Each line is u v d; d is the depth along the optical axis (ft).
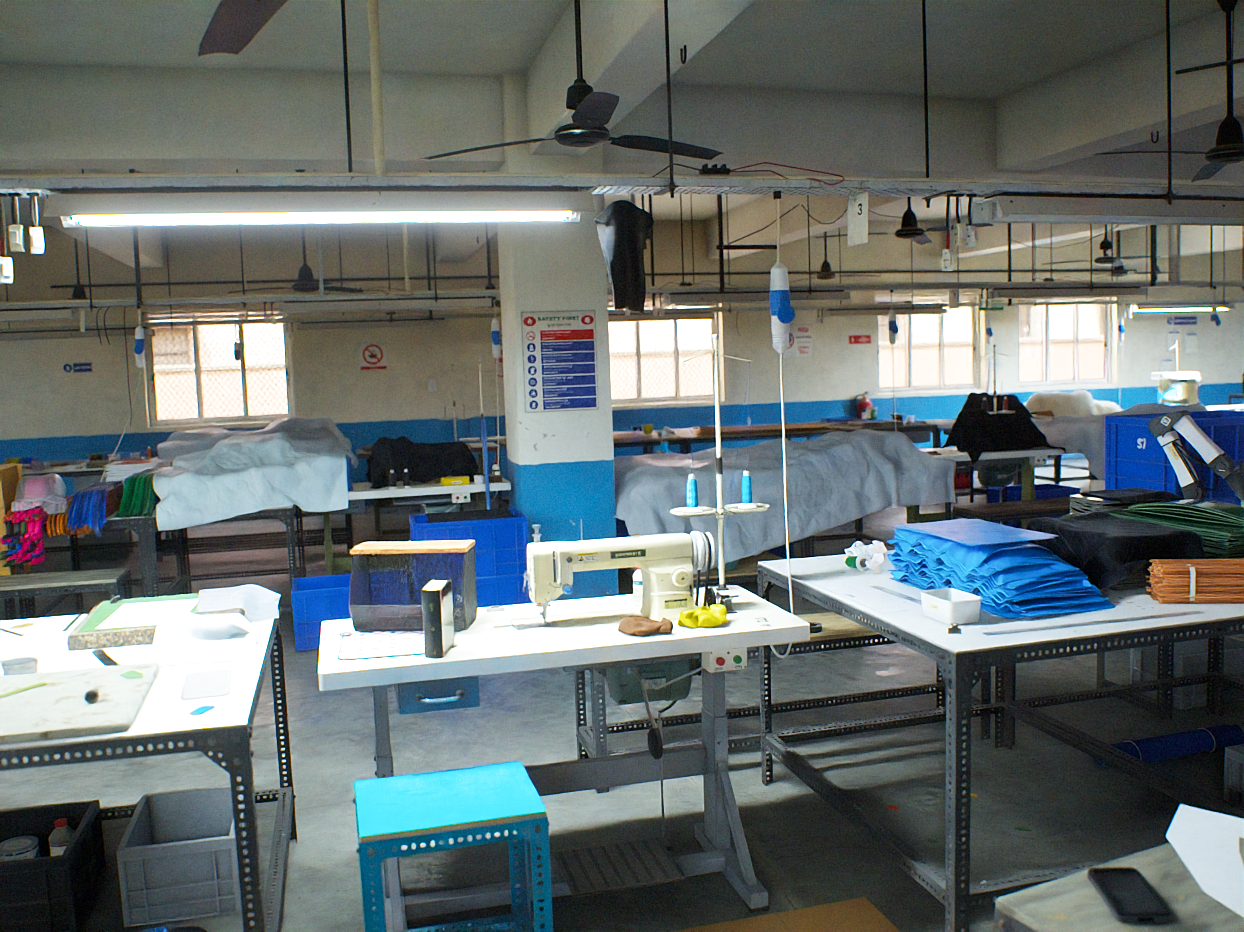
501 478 21.003
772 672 16.346
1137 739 12.874
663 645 8.682
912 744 13.075
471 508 36.811
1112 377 46.813
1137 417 14.521
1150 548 9.749
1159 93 18.253
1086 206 10.173
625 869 9.439
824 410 43.198
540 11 16.193
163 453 28.325
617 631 9.006
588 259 20.235
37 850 9.848
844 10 16.594
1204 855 6.650
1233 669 13.994
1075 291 25.843
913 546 10.370
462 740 13.812
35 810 10.076
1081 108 20.242
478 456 31.656
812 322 42.767
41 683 7.664
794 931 8.844
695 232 41.272
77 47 16.784
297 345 37.968
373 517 35.384
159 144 18.255
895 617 9.126
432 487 20.544
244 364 37.998
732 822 9.673
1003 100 22.616
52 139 17.761
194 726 6.868
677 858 9.789
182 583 22.063
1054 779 11.793
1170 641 8.513
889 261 43.393
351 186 8.549
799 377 42.815
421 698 8.181
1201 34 17.234
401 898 9.312
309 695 15.950
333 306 21.577
